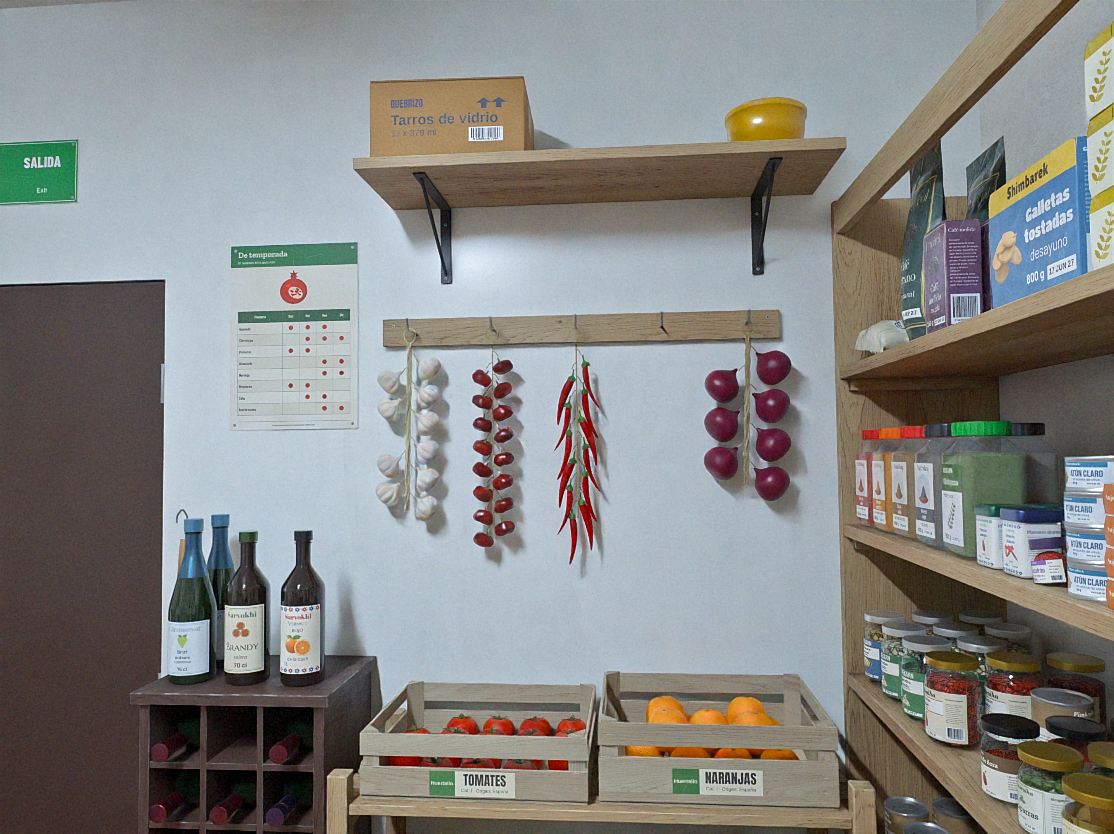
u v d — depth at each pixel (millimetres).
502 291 1702
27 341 1800
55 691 1760
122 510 1764
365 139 1742
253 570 1508
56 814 1748
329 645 1701
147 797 1444
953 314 1093
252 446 1735
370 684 1680
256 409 1734
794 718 1558
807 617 1620
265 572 1720
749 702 1462
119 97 1796
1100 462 765
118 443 1772
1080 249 775
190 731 1475
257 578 1503
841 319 1591
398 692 1685
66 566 1770
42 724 1759
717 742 1300
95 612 1760
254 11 1777
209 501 1738
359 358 1722
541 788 1318
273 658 1673
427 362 1635
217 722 1482
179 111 1782
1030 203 864
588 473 1619
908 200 1589
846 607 1567
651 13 1700
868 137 1650
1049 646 1391
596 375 1677
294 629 1466
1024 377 1465
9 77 1821
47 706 1760
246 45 1775
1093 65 742
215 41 1782
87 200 1792
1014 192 900
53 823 1747
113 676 1750
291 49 1765
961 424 1073
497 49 1725
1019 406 1485
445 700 1636
